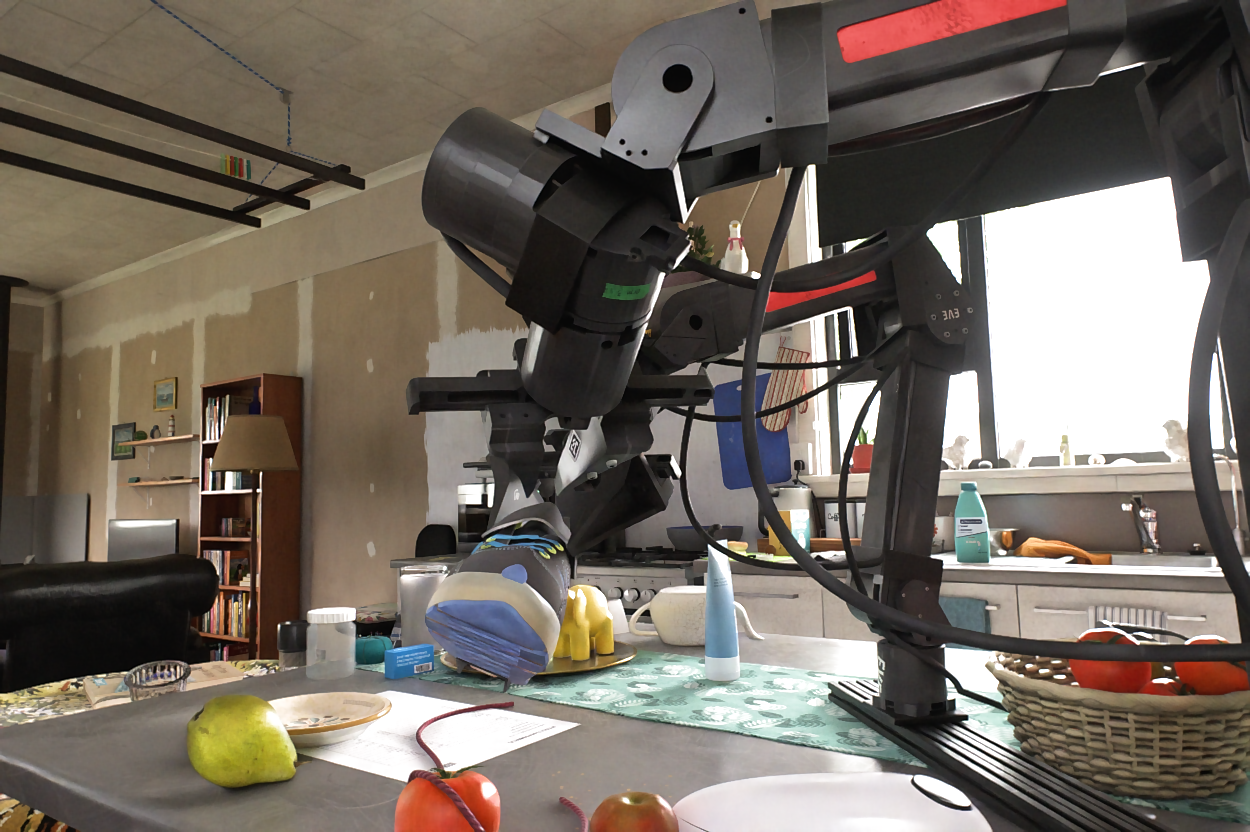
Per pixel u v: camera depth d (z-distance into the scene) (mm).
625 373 432
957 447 2734
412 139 4158
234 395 5240
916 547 772
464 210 386
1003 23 357
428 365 4289
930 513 780
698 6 3050
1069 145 2590
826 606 2353
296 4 3007
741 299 745
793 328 3097
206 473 5028
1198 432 280
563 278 378
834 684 910
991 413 2784
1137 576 1905
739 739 790
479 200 381
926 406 789
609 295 381
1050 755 650
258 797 667
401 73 3512
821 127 362
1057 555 2371
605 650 1192
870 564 748
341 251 4774
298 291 4998
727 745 772
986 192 2723
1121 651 330
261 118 3890
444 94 3704
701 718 864
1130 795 619
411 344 4375
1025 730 674
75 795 710
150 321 6053
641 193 400
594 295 382
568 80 3607
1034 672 782
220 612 4848
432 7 3046
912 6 363
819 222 3055
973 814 491
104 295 6515
